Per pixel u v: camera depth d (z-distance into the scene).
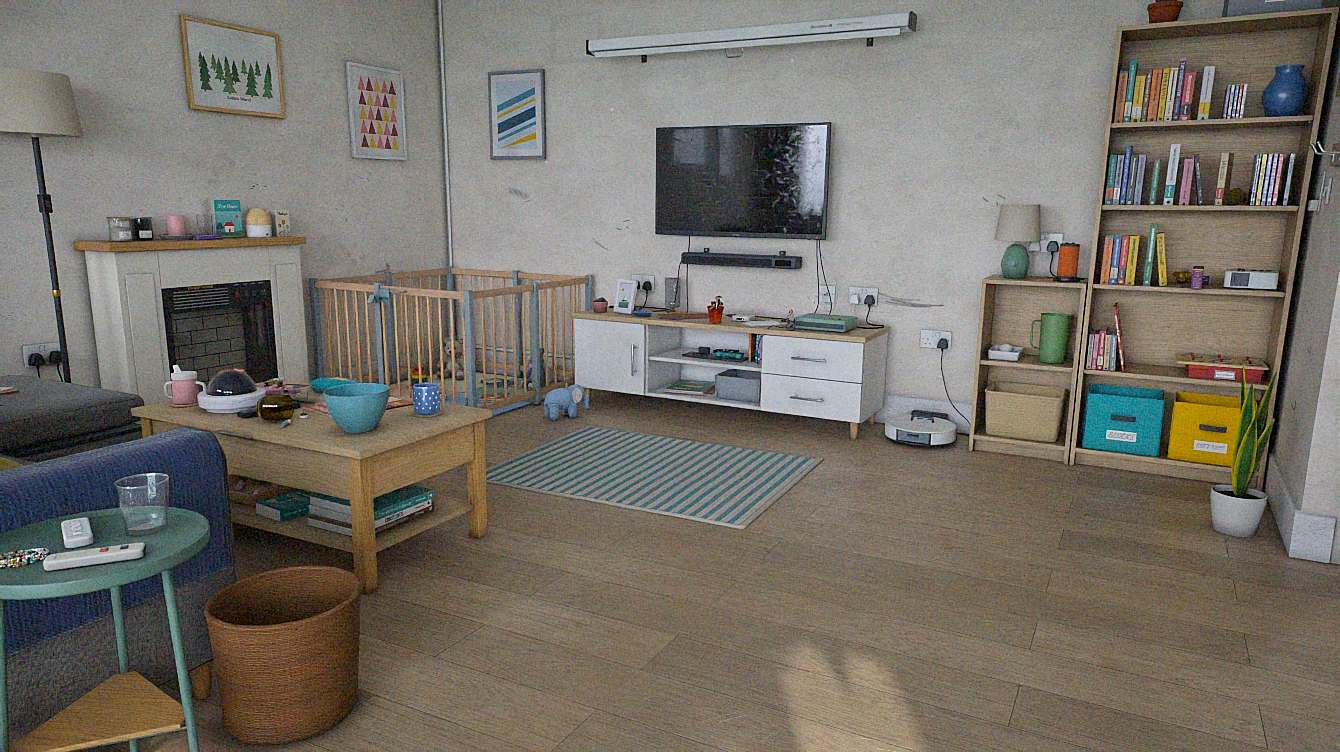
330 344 4.791
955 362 4.348
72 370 3.818
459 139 5.538
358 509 2.507
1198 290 3.561
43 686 1.685
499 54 5.293
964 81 4.120
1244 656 2.282
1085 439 3.852
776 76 4.528
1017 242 3.960
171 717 1.591
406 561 2.784
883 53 4.266
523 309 4.674
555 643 2.284
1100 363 3.791
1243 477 3.054
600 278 5.225
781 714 1.985
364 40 4.985
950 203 4.236
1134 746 1.899
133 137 3.942
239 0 4.315
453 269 5.654
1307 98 3.526
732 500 3.353
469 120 5.478
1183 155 3.744
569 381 5.114
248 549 2.872
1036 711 2.017
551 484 3.516
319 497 2.764
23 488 1.621
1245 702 2.076
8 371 3.612
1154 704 2.057
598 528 3.070
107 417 3.016
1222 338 3.788
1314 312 3.065
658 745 1.869
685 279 4.963
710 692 2.068
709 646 2.277
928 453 4.023
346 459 2.508
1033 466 3.850
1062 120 3.960
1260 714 2.030
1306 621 2.480
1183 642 2.345
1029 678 2.153
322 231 4.858
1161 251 3.635
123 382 3.826
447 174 5.614
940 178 4.238
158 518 1.686
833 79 4.397
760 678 2.130
